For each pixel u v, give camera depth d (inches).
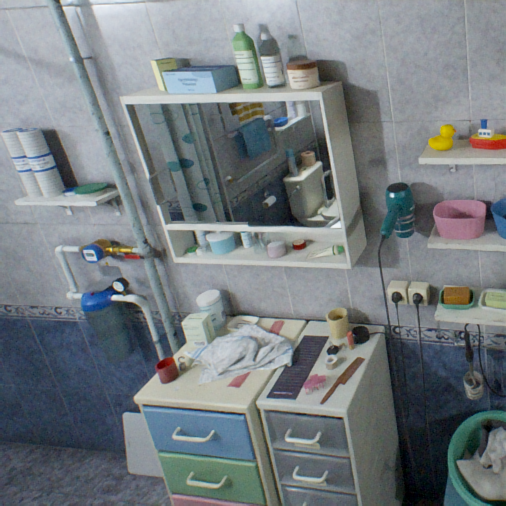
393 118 59.00
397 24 54.64
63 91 67.98
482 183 59.58
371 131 60.26
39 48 66.20
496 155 51.72
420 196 62.20
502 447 63.67
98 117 65.42
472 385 67.54
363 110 59.44
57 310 84.83
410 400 75.64
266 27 58.22
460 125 57.43
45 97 68.97
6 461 97.64
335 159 56.65
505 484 62.19
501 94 54.97
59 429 96.95
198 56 61.63
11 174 75.52
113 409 91.62
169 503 85.86
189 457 65.54
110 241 76.61
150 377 86.46
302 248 66.29
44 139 69.55
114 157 67.50
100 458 95.58
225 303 76.56
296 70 54.38
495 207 57.86
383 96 58.19
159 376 64.55
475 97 55.75
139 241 71.87
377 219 64.93
